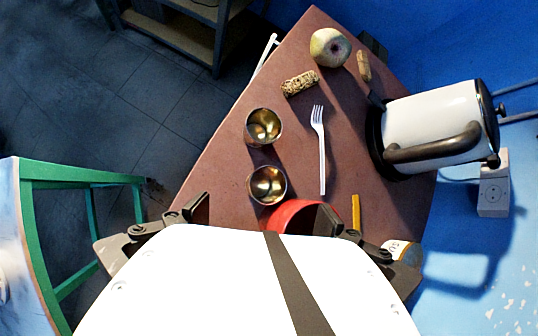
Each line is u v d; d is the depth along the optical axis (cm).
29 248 16.2
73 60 90.1
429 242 35.1
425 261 33.3
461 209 30.9
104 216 91.0
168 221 9.7
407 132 26.2
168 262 5.4
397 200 35.2
